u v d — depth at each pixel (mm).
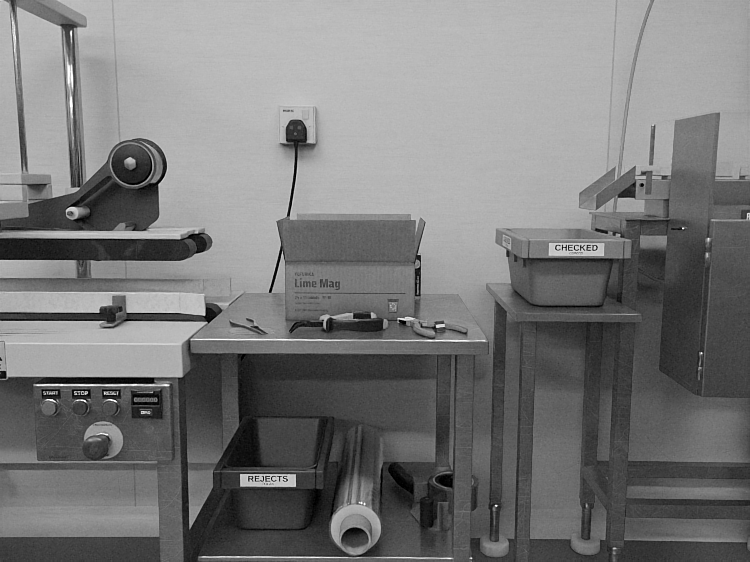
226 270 1727
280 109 1640
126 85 1667
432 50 1653
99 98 1672
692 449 1785
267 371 1762
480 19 1643
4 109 1676
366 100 1669
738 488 1798
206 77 1664
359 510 1245
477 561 1658
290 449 1569
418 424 1779
